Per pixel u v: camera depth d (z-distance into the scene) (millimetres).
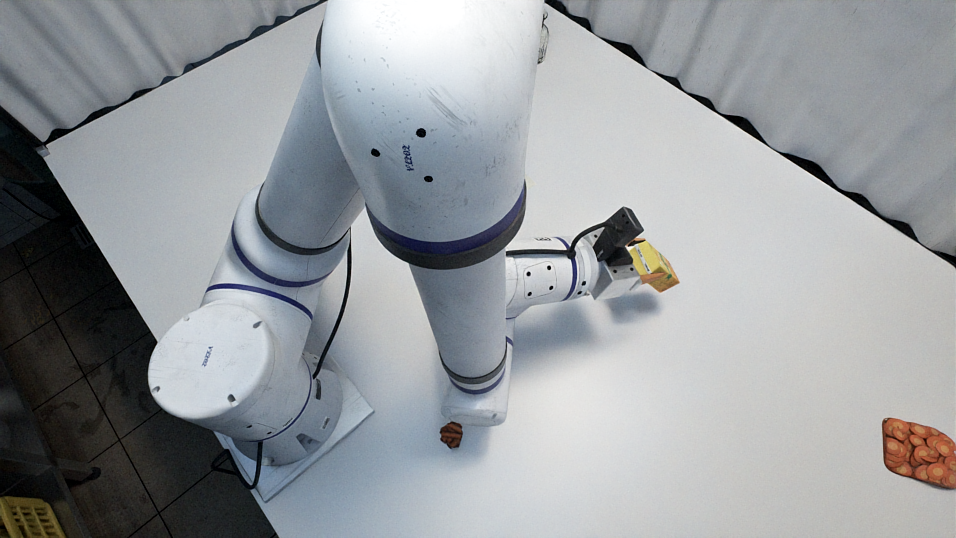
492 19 229
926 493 831
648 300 1002
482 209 297
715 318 982
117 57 1217
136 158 1194
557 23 1406
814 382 920
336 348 963
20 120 1162
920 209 1040
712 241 1064
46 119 1216
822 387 915
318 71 415
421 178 257
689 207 1106
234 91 1296
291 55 1358
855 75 970
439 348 589
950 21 825
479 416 711
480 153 253
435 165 249
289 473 847
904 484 837
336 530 816
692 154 1177
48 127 1230
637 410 900
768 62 1092
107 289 1992
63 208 1662
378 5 219
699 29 1162
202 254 1066
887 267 1030
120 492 1640
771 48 1063
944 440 845
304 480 853
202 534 1579
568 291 730
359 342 968
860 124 1031
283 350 705
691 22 1164
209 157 1192
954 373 924
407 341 968
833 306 990
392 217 303
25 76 1112
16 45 1073
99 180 1164
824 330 967
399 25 216
